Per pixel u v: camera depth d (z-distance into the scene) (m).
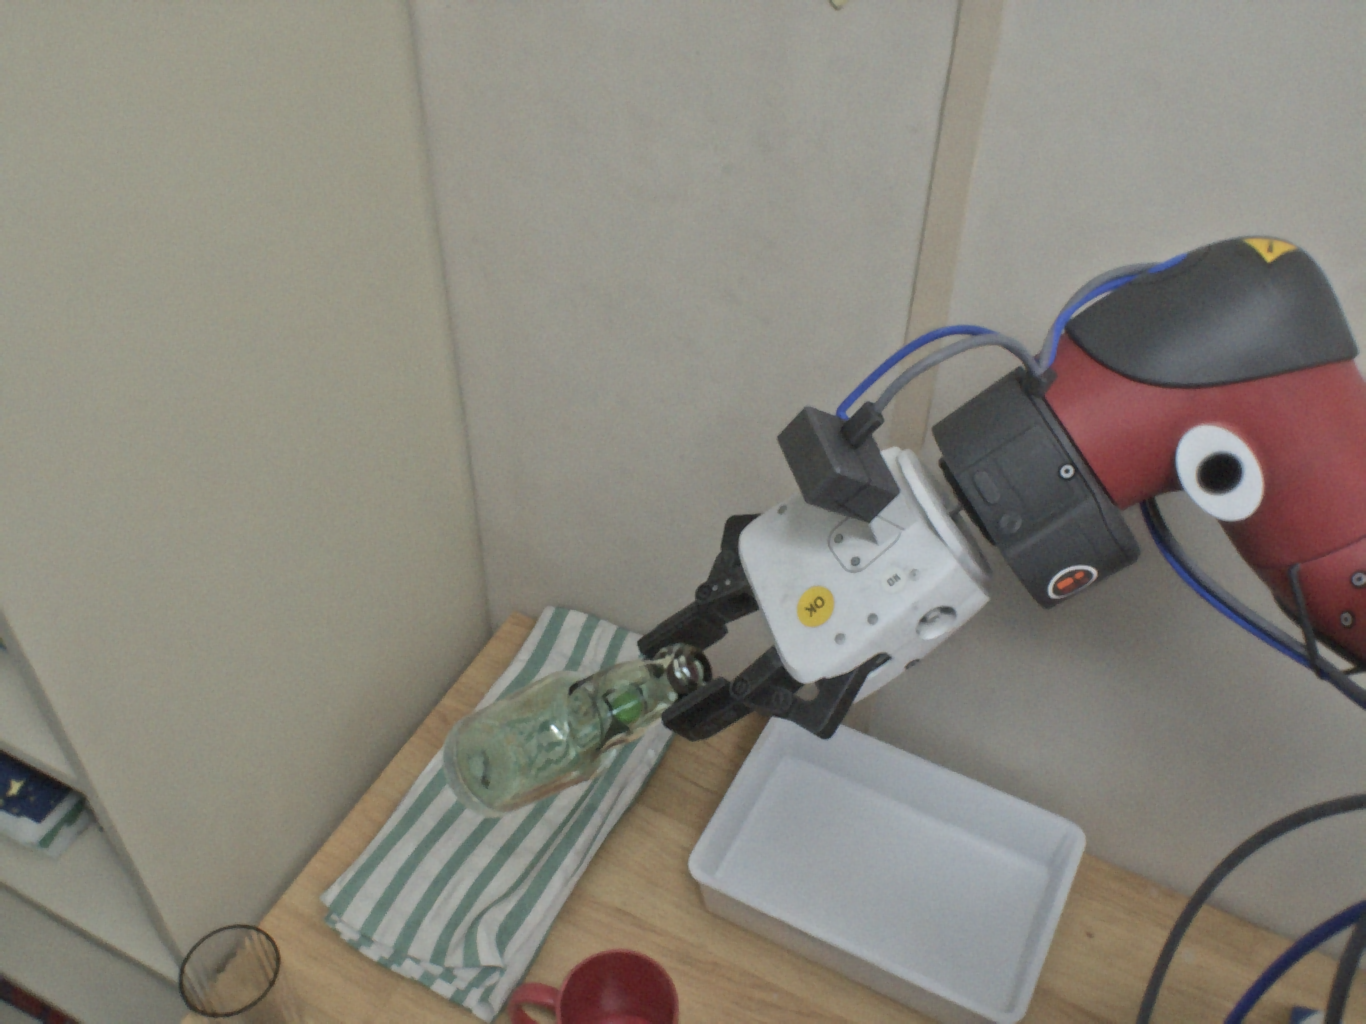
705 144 0.830
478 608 1.263
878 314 0.850
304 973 1.006
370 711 1.143
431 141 0.937
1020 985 0.963
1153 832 1.042
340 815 1.159
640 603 1.168
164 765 0.911
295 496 0.940
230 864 1.028
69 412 0.728
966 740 1.077
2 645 0.933
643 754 1.115
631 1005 0.972
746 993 1.000
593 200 0.901
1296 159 0.669
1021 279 0.785
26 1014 1.725
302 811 1.098
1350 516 0.591
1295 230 0.692
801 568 0.660
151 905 0.965
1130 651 0.932
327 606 1.026
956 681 1.038
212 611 0.900
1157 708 0.955
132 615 0.829
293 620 0.991
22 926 1.463
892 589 0.628
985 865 1.073
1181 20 0.653
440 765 1.104
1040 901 1.051
